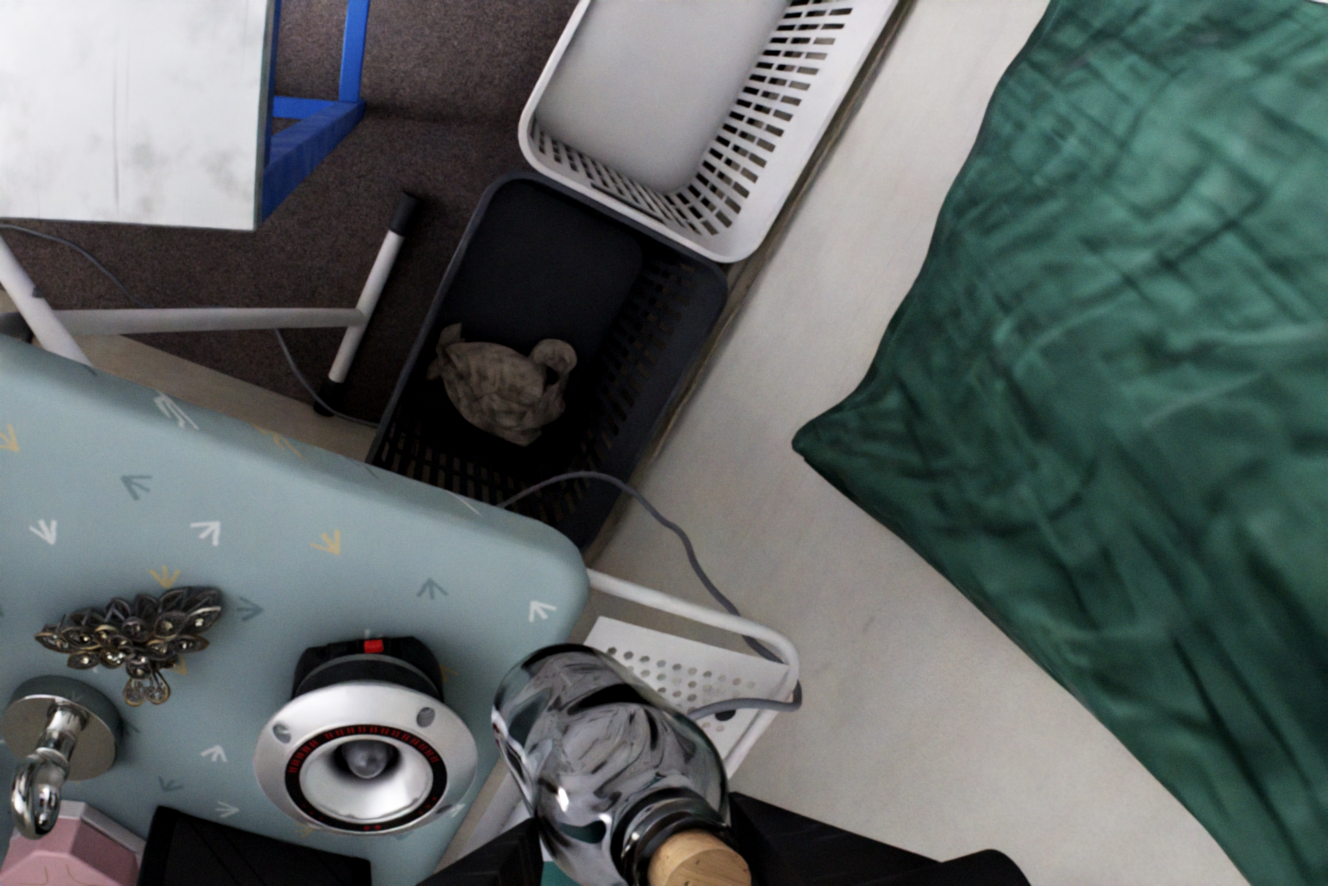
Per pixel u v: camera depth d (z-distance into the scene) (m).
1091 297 0.472
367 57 0.988
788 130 1.002
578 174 0.954
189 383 1.040
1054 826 0.459
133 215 0.337
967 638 0.575
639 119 1.122
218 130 0.333
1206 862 0.371
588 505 1.149
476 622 0.390
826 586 0.732
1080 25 0.530
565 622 0.406
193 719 0.370
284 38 0.947
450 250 1.136
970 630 0.575
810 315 0.908
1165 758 0.331
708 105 1.139
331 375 1.142
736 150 1.185
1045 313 0.496
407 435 1.160
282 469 0.330
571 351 1.216
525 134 0.861
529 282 1.186
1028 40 0.578
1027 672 0.520
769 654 0.572
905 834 0.556
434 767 0.339
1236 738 0.323
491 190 0.879
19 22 0.284
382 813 0.346
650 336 1.140
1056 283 0.499
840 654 0.685
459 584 0.378
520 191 1.123
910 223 0.801
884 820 0.577
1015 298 0.525
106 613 0.330
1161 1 0.464
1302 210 0.372
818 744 0.668
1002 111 0.583
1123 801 0.427
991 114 0.595
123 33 0.301
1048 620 0.414
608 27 1.053
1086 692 0.377
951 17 0.851
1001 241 0.551
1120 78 0.476
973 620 0.576
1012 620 0.429
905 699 0.605
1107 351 0.441
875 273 0.826
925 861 0.102
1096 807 0.440
